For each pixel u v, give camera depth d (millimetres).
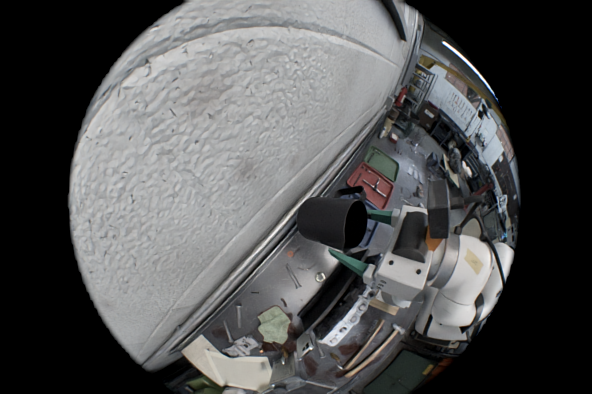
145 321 57
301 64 80
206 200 103
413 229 120
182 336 207
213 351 265
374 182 639
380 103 497
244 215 169
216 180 99
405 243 116
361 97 240
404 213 164
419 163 750
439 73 1155
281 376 172
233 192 126
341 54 96
